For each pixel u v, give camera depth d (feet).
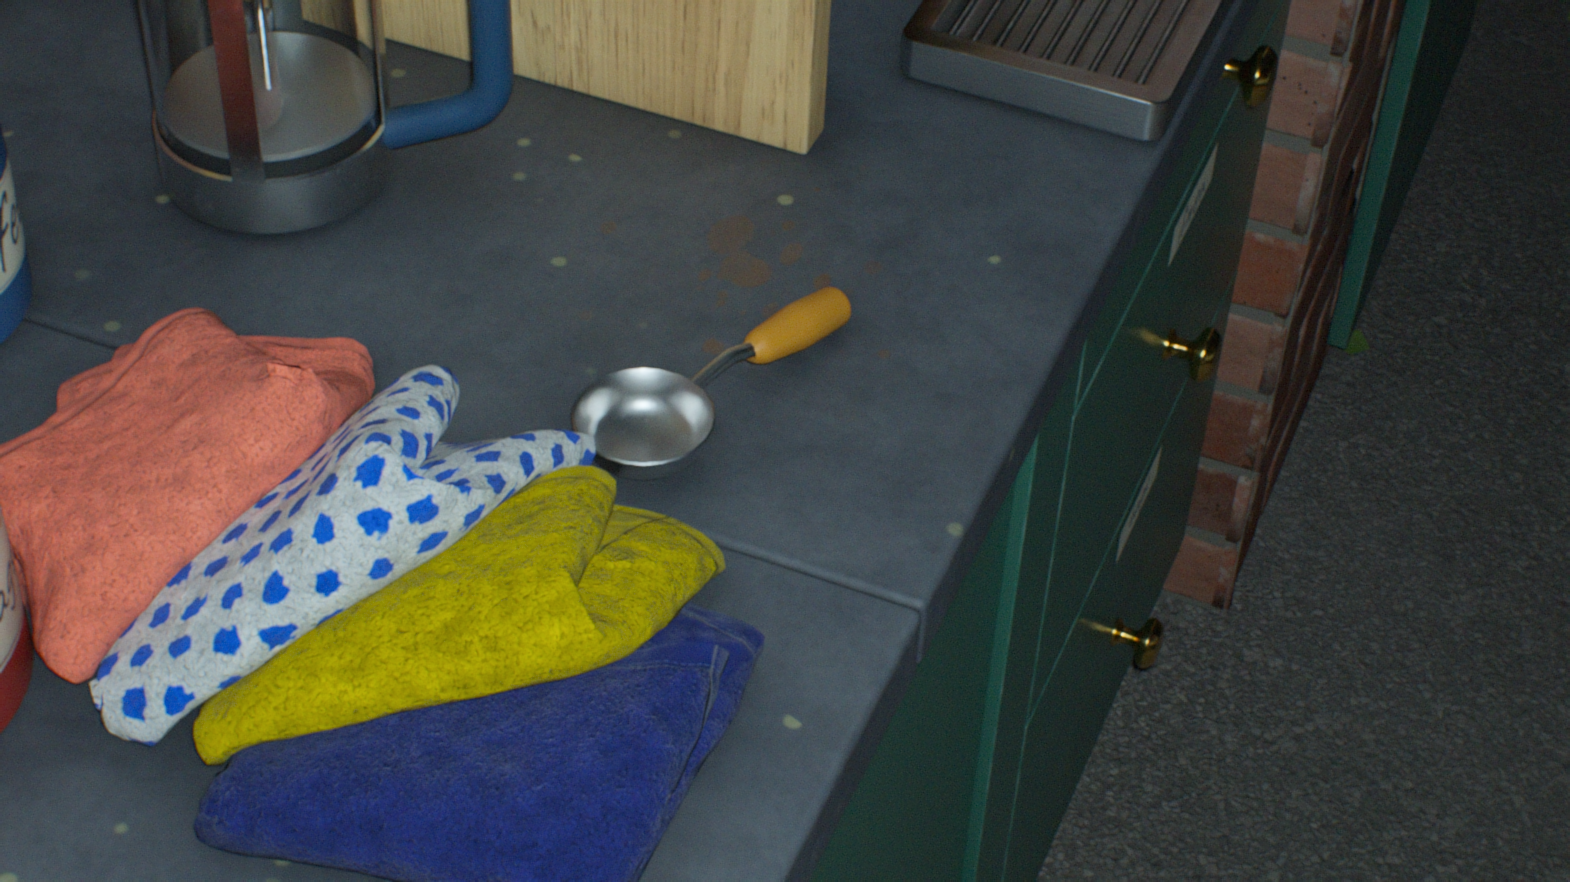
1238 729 6.390
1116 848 6.105
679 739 2.736
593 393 3.208
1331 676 6.531
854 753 2.904
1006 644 4.343
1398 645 6.617
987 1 3.954
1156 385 5.131
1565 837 6.177
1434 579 6.796
